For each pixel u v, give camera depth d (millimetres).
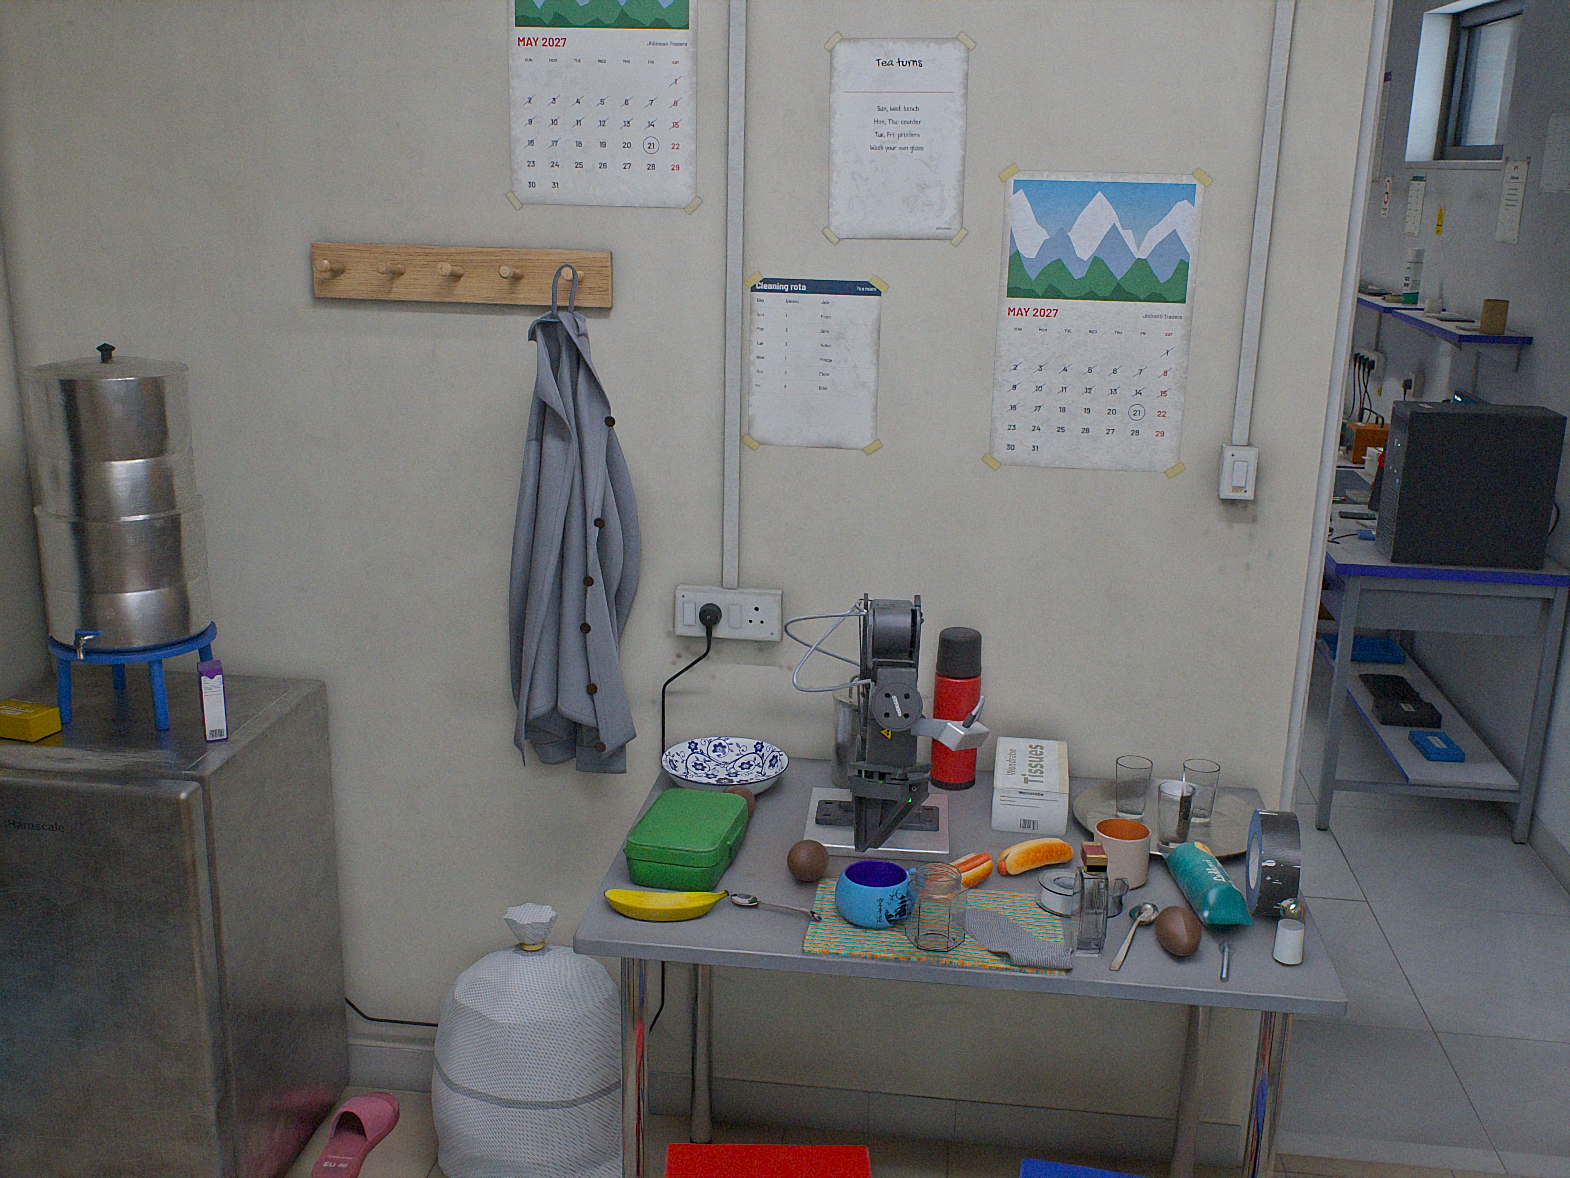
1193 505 2494
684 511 2601
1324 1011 1954
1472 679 4735
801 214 2446
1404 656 5165
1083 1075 2795
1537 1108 3010
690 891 2188
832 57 2376
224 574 2736
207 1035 2361
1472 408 3985
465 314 2556
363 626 2730
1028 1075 2808
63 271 2621
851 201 2430
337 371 2610
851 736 2518
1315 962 2039
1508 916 3785
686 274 2494
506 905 2846
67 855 2300
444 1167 2690
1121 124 2352
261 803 2494
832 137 2408
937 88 2369
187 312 2614
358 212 2532
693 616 2608
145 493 2382
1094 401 2468
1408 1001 3389
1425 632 5240
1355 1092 3048
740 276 2471
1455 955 3590
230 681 2704
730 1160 2042
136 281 2610
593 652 2498
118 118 2539
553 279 2414
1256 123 2328
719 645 2658
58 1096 2421
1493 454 3930
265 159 2527
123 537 2373
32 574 2753
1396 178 5934
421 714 2763
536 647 2481
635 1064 2158
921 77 2368
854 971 2020
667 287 2503
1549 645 4033
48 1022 2386
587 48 2417
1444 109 5762
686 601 2604
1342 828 4268
